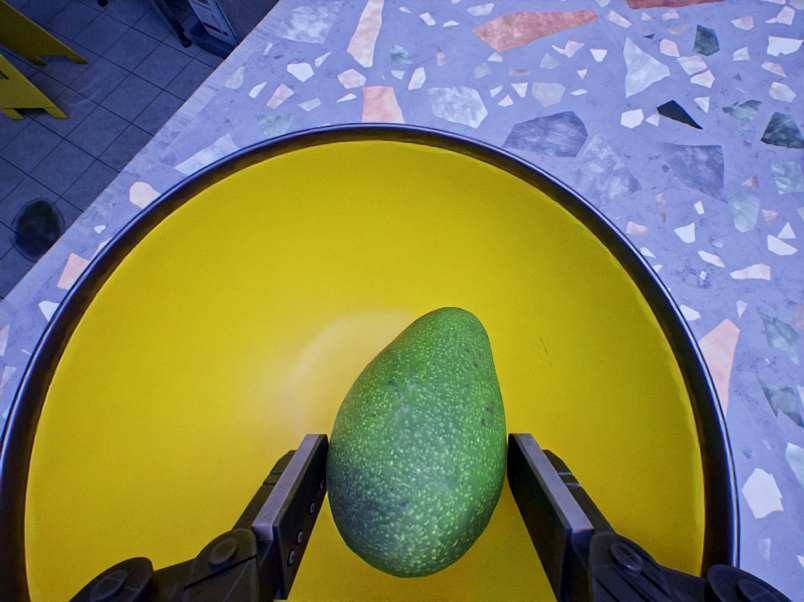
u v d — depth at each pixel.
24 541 0.075
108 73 1.194
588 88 0.196
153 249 0.099
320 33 0.218
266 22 0.226
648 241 0.168
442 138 0.095
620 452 0.093
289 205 0.119
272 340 0.142
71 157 1.098
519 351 0.129
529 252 0.112
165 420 0.112
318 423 0.143
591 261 0.094
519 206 0.103
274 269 0.134
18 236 1.022
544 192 0.093
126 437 0.101
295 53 0.214
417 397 0.084
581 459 0.103
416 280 0.147
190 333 0.119
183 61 1.193
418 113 0.196
